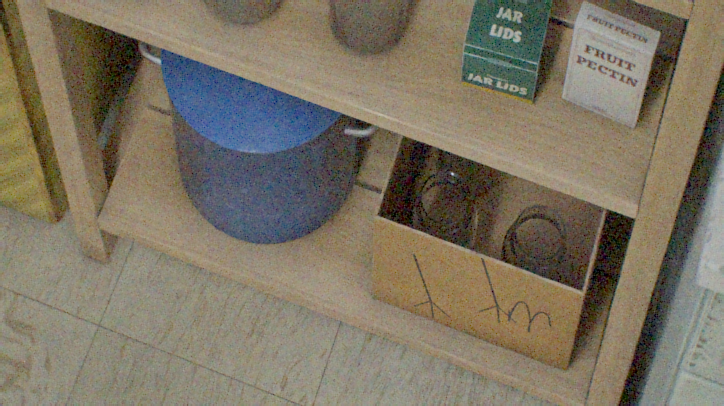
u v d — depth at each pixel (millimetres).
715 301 1159
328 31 1587
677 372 1297
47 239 2048
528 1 1533
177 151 1919
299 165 1810
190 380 1959
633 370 1974
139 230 1940
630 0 1610
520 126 1538
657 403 1407
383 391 1956
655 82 1564
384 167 1987
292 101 1781
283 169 1805
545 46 1582
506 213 1949
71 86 1749
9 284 2017
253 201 1854
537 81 1563
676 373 1299
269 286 1910
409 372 1968
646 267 1571
